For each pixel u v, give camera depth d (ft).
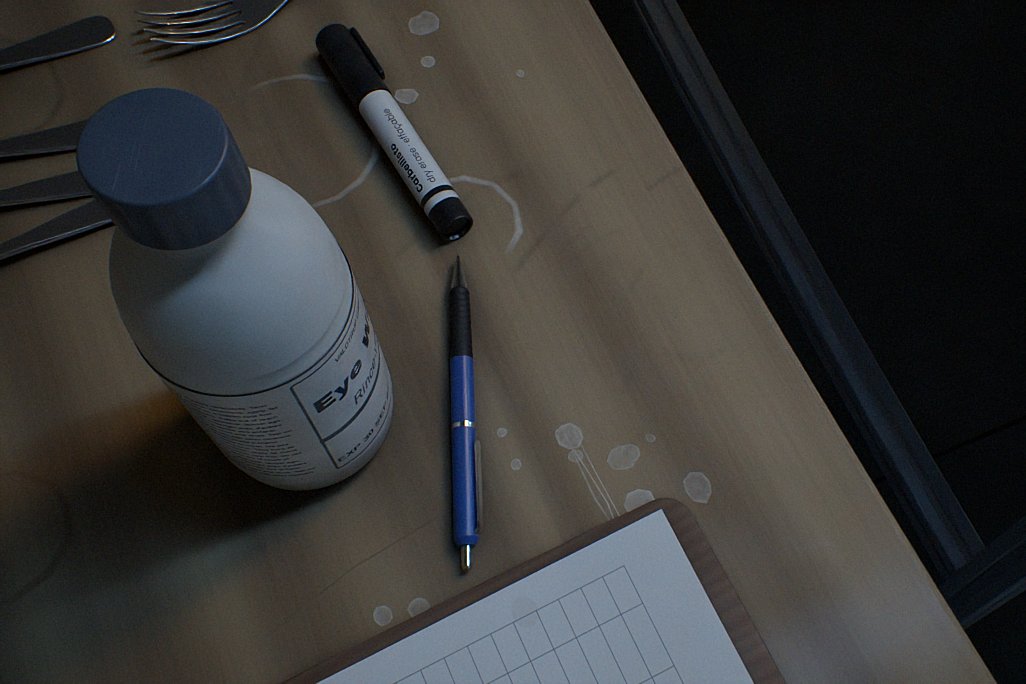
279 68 1.790
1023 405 4.749
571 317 1.599
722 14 5.680
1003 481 4.601
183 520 1.466
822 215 5.161
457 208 1.618
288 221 1.093
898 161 5.291
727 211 5.170
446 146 1.729
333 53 1.740
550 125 1.747
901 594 1.427
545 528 1.461
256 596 1.423
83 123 1.727
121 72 1.782
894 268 5.038
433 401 1.540
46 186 1.670
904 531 4.505
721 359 1.570
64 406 1.536
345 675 1.369
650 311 1.604
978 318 4.928
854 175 5.257
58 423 1.525
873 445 3.985
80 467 1.498
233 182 0.984
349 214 1.673
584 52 1.810
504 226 1.666
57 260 1.634
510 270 1.633
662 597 1.401
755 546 1.452
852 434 4.686
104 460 1.502
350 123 1.746
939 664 1.391
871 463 4.630
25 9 1.831
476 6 1.850
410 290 1.617
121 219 0.972
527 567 1.428
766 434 1.521
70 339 1.579
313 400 1.228
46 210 1.670
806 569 1.440
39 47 1.785
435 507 1.473
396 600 1.420
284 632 1.403
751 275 5.021
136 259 1.055
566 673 1.367
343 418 1.311
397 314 1.600
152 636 1.403
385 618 1.410
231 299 1.059
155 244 0.999
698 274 1.631
